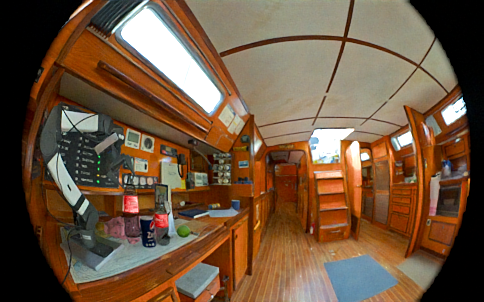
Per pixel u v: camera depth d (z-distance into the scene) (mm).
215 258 850
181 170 1102
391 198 1494
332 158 2973
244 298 806
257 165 2054
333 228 1845
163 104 544
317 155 3673
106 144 274
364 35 403
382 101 1002
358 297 448
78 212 163
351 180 2144
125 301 108
